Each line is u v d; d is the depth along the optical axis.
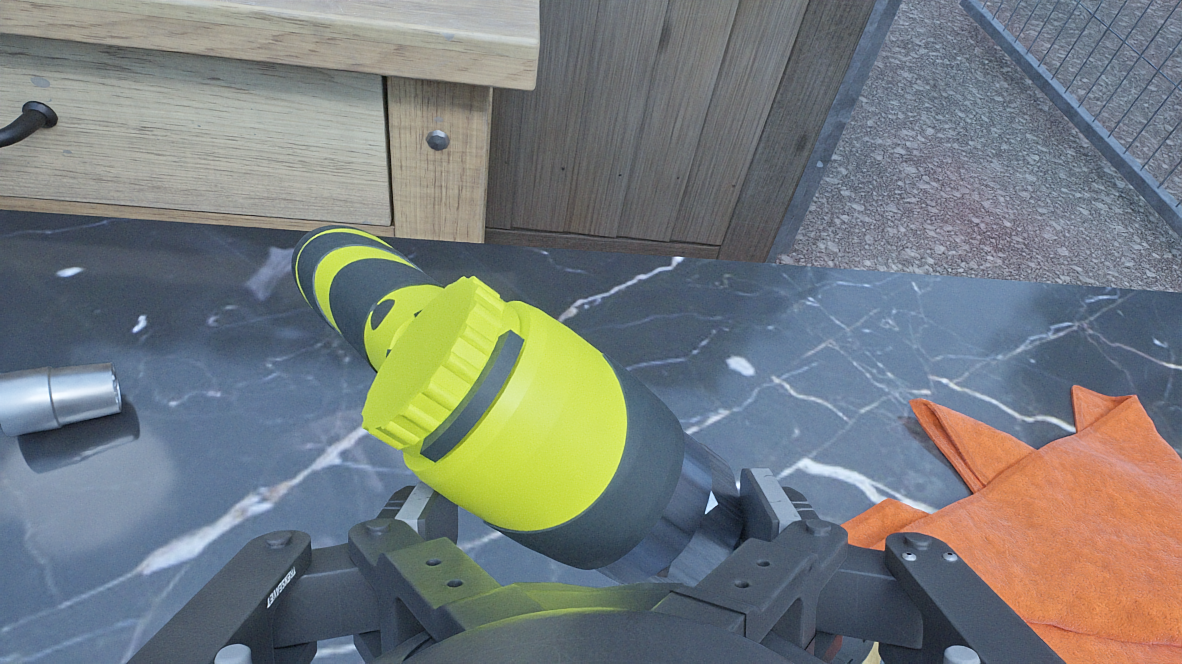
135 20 0.446
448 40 0.466
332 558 0.156
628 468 0.172
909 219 1.951
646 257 0.529
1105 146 2.172
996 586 0.381
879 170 2.085
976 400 0.487
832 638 0.154
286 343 0.432
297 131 0.555
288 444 0.390
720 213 1.447
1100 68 2.777
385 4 0.471
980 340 0.525
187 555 0.345
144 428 0.383
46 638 0.314
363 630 0.154
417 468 0.169
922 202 2.012
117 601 0.327
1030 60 2.453
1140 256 2.001
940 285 0.559
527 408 0.160
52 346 0.407
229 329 0.432
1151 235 2.078
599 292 0.499
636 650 0.071
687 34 1.180
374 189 0.597
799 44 1.199
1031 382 0.505
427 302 0.198
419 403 0.156
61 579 0.330
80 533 0.344
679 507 0.184
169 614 0.327
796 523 0.161
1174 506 0.422
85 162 0.564
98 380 0.368
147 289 0.442
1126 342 0.548
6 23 0.442
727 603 0.114
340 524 0.366
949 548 0.150
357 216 0.616
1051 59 2.761
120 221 0.475
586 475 0.168
